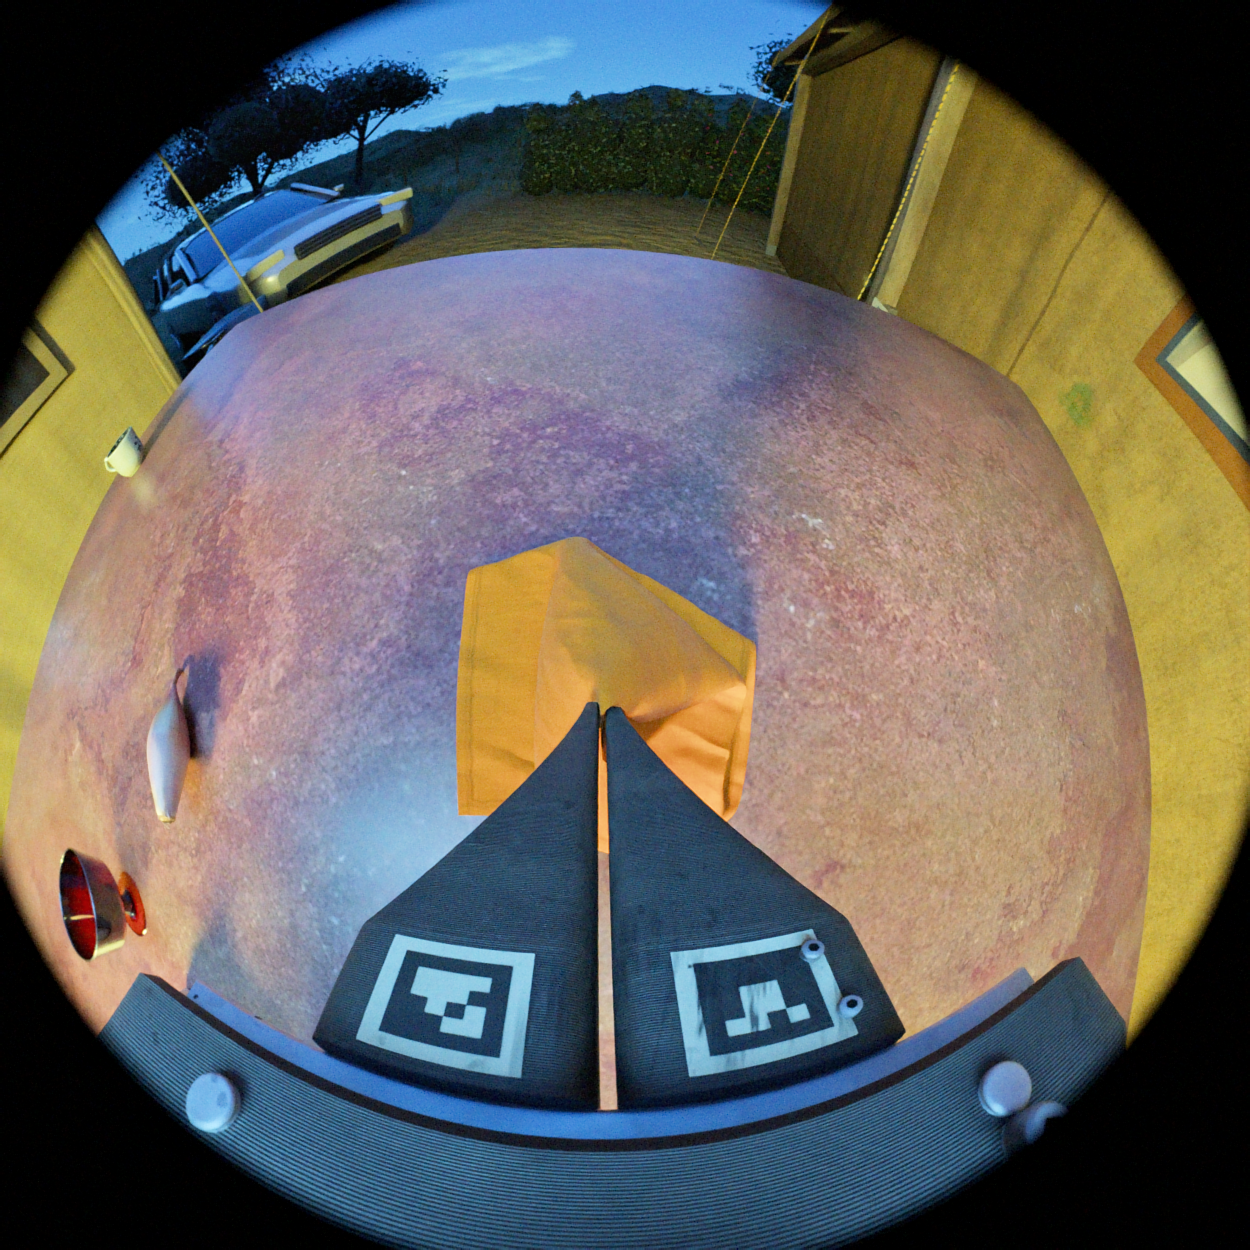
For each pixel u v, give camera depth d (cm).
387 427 31.3
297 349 39.8
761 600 25.6
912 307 101.8
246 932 15.1
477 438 30.5
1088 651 25.2
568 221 279.6
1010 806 20.0
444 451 29.9
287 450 30.8
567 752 9.9
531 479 28.8
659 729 22.0
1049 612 26.7
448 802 20.4
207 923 14.4
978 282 61.2
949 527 29.3
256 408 34.4
